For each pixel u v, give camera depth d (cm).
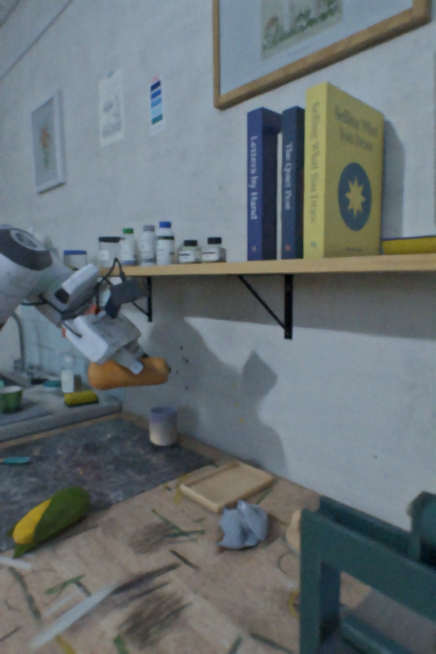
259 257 67.5
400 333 70.3
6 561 64.5
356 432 78.1
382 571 33.9
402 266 48.3
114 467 95.3
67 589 58.6
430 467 68.8
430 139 64.2
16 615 54.2
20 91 180.5
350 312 76.7
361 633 37.4
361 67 70.9
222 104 92.4
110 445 107.8
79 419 130.5
